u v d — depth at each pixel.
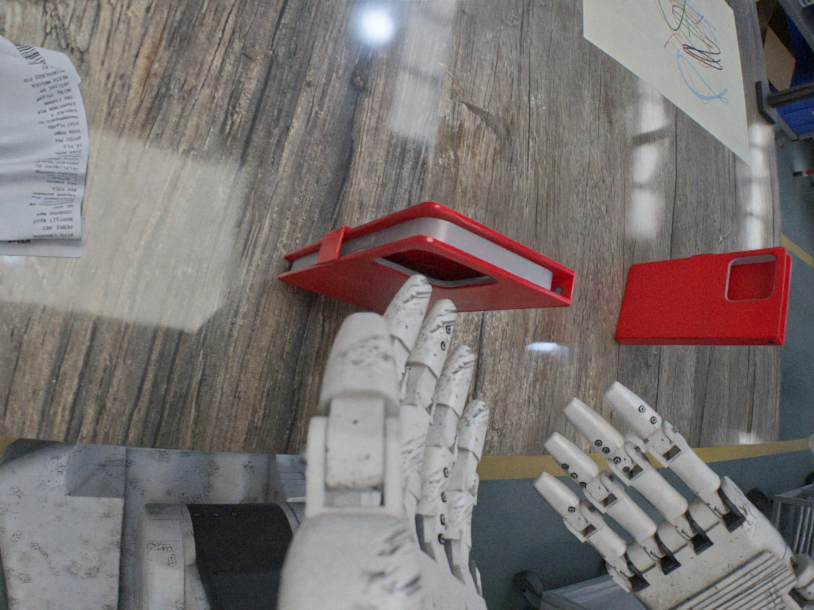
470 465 0.193
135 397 0.269
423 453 0.162
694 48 0.651
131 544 0.670
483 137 0.416
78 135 0.257
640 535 0.239
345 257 0.234
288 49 0.329
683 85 0.617
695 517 0.227
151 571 0.449
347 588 0.061
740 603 0.216
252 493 0.770
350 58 0.354
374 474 0.076
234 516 0.539
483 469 1.402
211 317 0.294
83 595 0.565
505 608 1.423
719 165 0.655
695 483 0.225
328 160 0.340
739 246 0.672
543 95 0.461
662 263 0.481
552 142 0.462
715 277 0.427
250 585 0.447
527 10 0.460
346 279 0.272
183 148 0.290
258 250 0.311
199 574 0.456
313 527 0.069
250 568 0.474
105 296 0.264
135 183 0.275
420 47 0.388
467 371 0.200
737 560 0.216
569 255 0.463
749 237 0.695
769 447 2.516
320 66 0.341
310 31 0.338
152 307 0.277
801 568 0.207
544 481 0.253
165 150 0.284
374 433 0.078
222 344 0.296
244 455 0.769
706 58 0.670
